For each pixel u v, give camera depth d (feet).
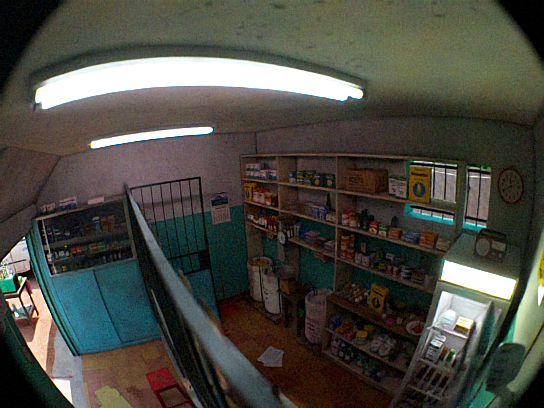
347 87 2.843
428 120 5.404
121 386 6.074
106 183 8.334
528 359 0.781
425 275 5.512
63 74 1.039
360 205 7.913
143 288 8.988
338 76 2.692
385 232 6.304
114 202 7.841
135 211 3.228
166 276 1.358
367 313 6.813
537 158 2.620
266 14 1.304
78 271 7.066
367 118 7.004
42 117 1.897
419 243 5.631
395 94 3.654
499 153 3.879
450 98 3.171
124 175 8.778
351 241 7.761
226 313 11.932
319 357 8.677
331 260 9.429
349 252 7.482
